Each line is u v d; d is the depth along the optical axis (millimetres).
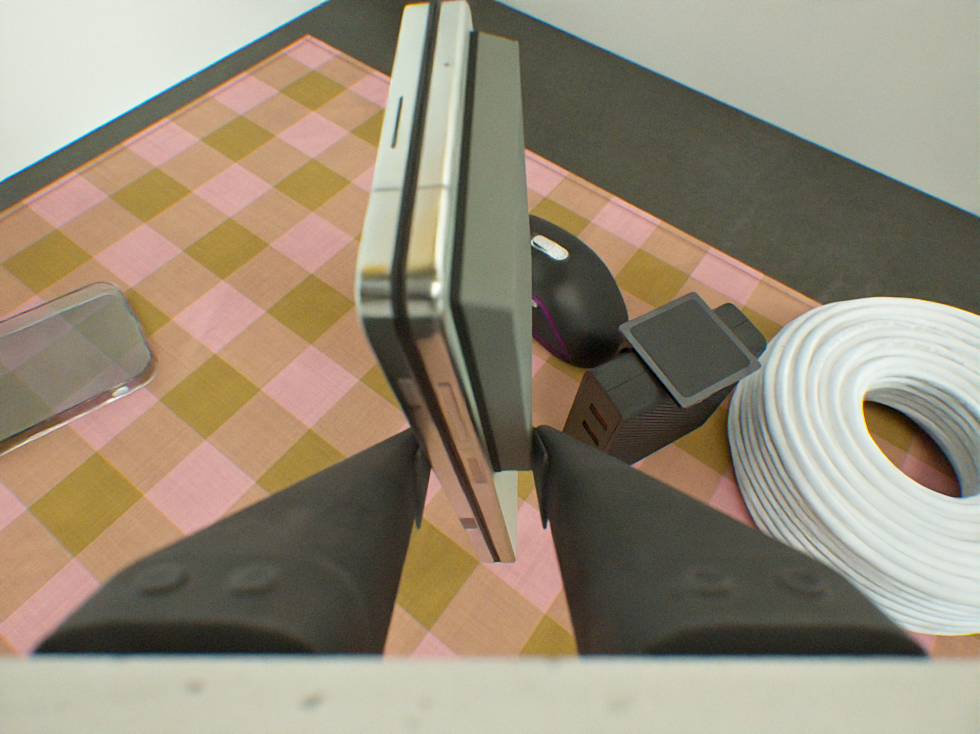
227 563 62
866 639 53
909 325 322
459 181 89
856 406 293
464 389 93
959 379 310
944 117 424
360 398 346
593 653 67
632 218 434
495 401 103
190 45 483
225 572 60
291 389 347
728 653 54
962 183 445
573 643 283
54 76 416
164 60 473
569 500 93
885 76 429
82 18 410
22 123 415
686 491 326
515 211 89
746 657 54
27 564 290
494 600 292
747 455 310
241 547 66
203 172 438
